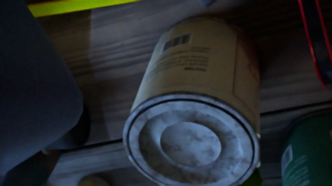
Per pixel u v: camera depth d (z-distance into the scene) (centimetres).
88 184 55.6
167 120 31.9
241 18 38.3
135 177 55.3
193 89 29.8
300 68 40.5
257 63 38.4
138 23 40.6
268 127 45.8
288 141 43.6
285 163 42.4
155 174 35.1
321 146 39.1
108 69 44.9
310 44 30.8
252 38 39.4
